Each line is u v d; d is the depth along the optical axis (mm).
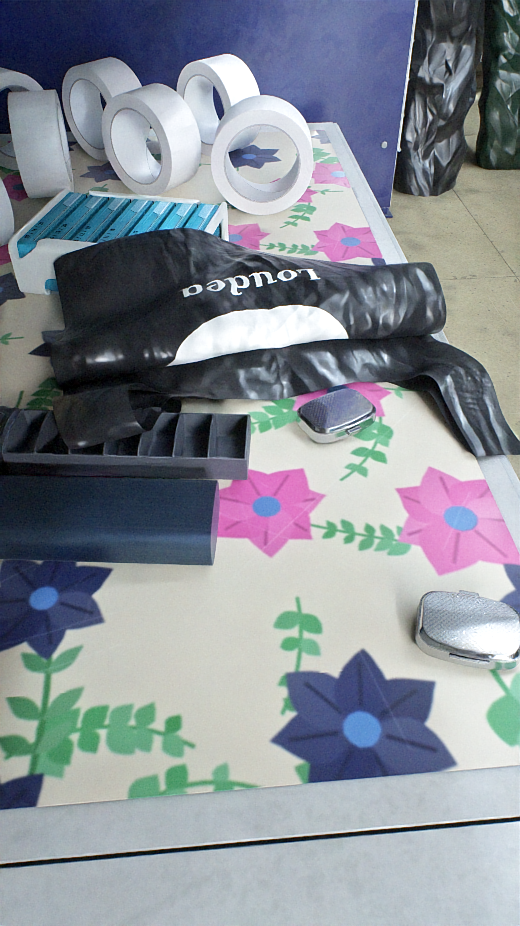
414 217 1142
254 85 824
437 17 1062
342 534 414
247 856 287
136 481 404
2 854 288
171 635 363
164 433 471
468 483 444
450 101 1128
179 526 378
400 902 274
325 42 952
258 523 421
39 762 315
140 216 648
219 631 365
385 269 547
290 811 300
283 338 508
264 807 301
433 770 311
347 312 519
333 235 710
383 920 270
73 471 439
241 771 311
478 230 1104
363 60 971
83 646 359
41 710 333
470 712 331
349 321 520
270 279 538
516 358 843
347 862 285
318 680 344
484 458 464
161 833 294
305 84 986
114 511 385
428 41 1083
